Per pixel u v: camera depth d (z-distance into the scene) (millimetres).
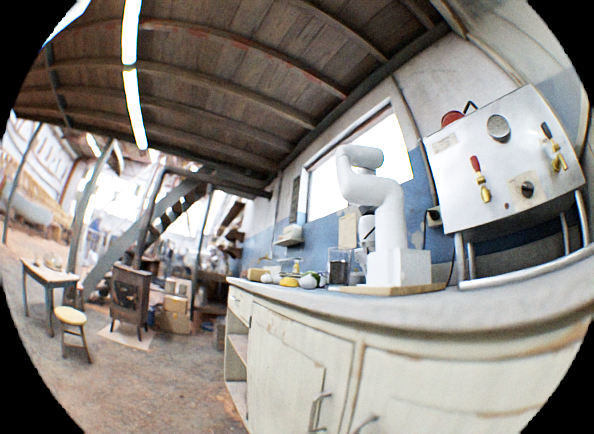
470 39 418
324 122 1576
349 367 230
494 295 109
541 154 155
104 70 749
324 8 704
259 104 1421
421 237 695
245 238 3290
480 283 198
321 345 300
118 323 1158
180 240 10359
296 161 2090
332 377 248
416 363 151
